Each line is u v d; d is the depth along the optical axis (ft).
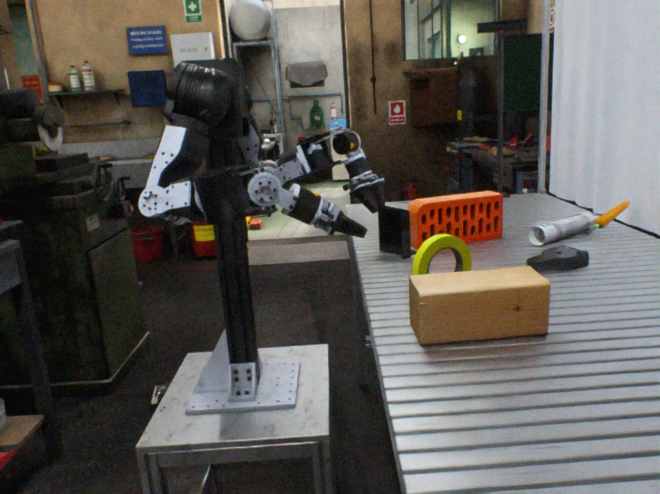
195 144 3.291
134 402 7.349
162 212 3.165
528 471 1.815
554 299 3.315
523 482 1.766
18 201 6.947
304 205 3.025
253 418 3.970
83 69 13.899
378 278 3.911
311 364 4.752
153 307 10.968
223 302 4.139
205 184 3.055
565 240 4.634
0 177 6.638
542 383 2.363
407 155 15.024
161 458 3.740
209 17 14.042
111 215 8.101
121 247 8.304
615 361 2.544
